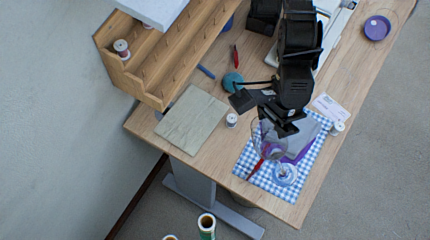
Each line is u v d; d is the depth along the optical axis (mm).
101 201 1523
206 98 1322
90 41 936
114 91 1167
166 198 1949
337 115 1309
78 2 831
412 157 2043
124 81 1062
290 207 1192
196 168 1236
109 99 1164
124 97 1247
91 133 1170
